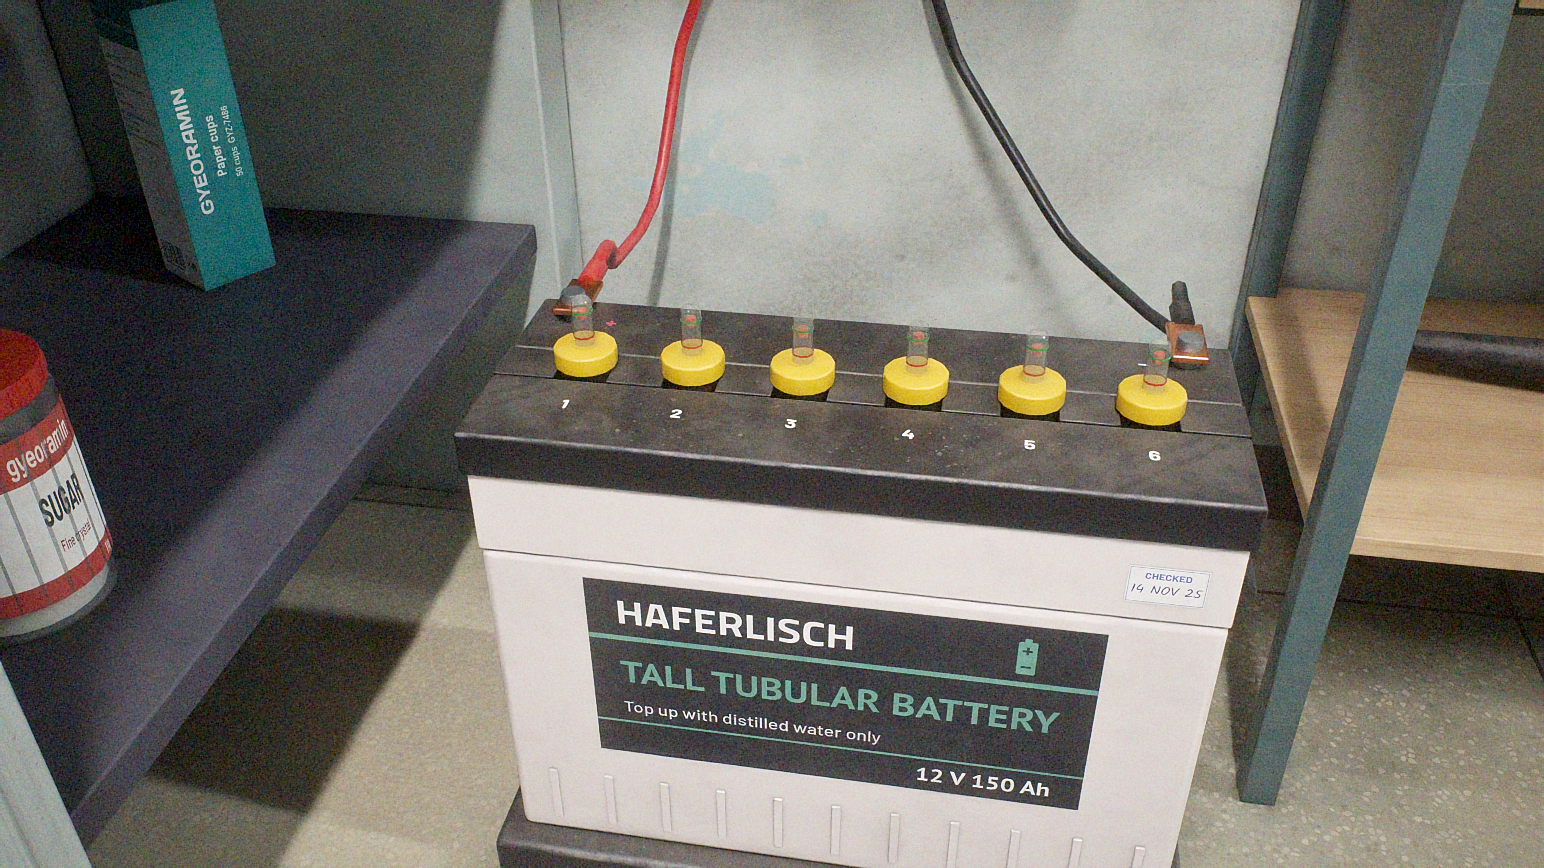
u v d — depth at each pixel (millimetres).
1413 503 1023
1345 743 1212
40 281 1245
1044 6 1239
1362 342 911
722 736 974
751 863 1040
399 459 1549
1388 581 1406
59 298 1215
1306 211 1300
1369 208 1287
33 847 645
